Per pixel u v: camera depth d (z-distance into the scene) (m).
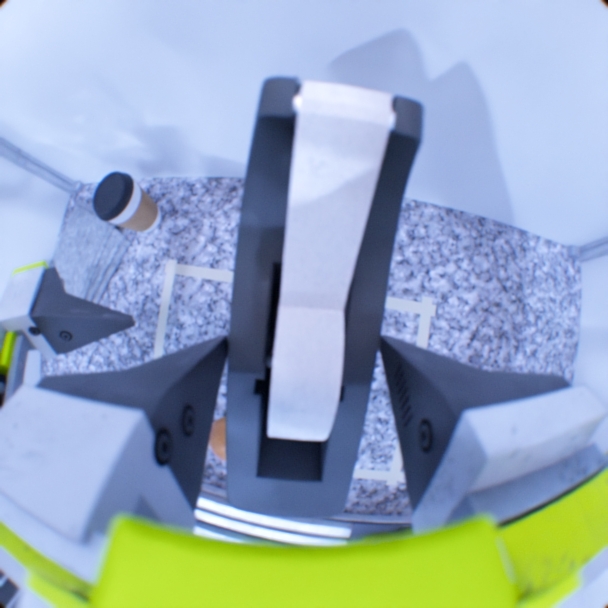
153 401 0.051
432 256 0.358
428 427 0.058
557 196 0.234
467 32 0.100
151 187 0.400
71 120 0.219
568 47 0.062
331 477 0.108
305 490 0.107
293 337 0.084
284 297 0.088
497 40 0.094
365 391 0.105
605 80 0.062
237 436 0.105
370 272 0.098
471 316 0.348
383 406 0.349
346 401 0.106
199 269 0.381
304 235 0.075
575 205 0.230
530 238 0.347
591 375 0.278
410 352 0.083
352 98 0.051
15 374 0.095
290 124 0.056
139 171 0.377
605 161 0.137
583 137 0.131
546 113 0.134
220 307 0.375
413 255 0.360
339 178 0.063
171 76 0.181
